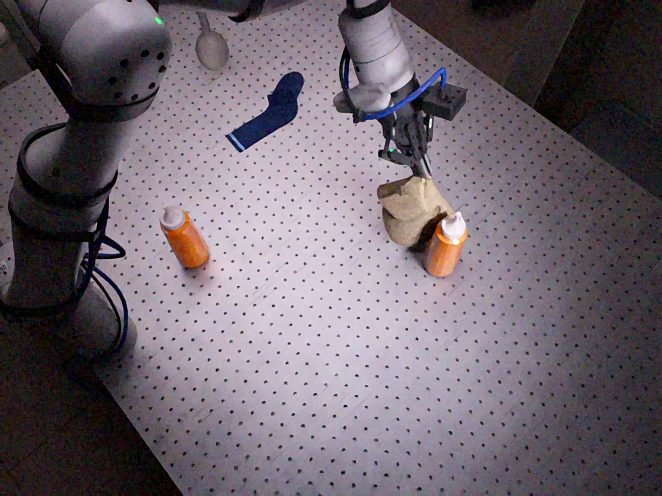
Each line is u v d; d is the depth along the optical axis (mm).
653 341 967
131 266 1060
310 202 1110
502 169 1131
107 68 421
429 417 921
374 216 1092
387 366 966
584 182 1112
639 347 963
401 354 969
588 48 1431
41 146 519
